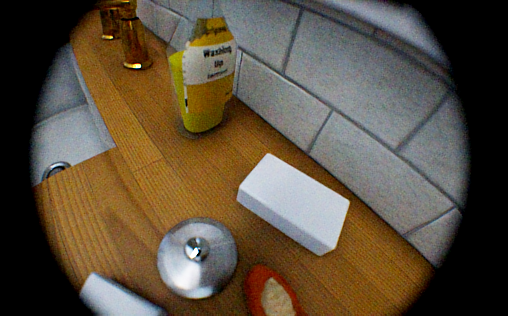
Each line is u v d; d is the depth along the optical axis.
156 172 0.209
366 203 0.224
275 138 0.276
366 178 0.211
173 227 0.171
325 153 0.238
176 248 0.157
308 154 0.261
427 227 0.177
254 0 0.212
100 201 0.177
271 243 0.182
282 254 0.177
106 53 0.359
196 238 0.148
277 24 0.207
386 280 0.172
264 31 0.224
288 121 0.260
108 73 0.314
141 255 0.155
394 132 0.168
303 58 0.204
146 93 0.293
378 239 0.201
